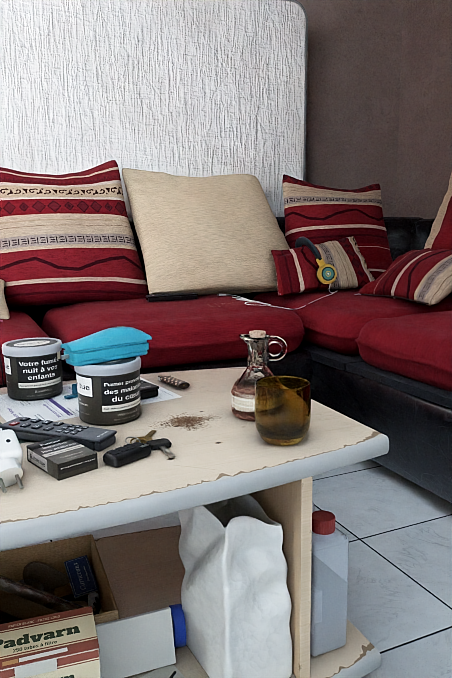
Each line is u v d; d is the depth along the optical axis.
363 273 2.303
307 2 2.784
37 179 2.037
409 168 3.052
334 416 0.968
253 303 1.954
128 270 2.100
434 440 1.471
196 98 2.439
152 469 0.768
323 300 2.078
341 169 3.000
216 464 0.781
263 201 2.383
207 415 0.982
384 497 1.587
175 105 2.410
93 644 0.761
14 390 1.075
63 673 0.747
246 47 2.488
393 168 3.126
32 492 0.706
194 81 2.423
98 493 0.701
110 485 0.722
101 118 2.303
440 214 2.412
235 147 2.544
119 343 0.950
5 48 2.130
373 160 3.069
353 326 1.834
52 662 0.737
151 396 1.083
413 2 2.928
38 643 0.764
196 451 0.827
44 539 0.645
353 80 2.947
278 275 2.191
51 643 0.764
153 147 2.404
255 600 0.856
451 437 1.420
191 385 1.166
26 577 1.087
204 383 1.180
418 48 2.925
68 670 0.748
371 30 2.944
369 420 1.706
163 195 2.210
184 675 0.895
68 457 0.753
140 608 1.053
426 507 1.529
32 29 2.153
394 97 3.059
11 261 1.947
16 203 1.978
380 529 1.422
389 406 1.624
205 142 2.488
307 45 2.603
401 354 1.555
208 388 1.143
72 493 0.702
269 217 2.351
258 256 2.220
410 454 1.560
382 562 1.284
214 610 0.849
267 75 2.548
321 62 2.862
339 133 2.963
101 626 0.882
